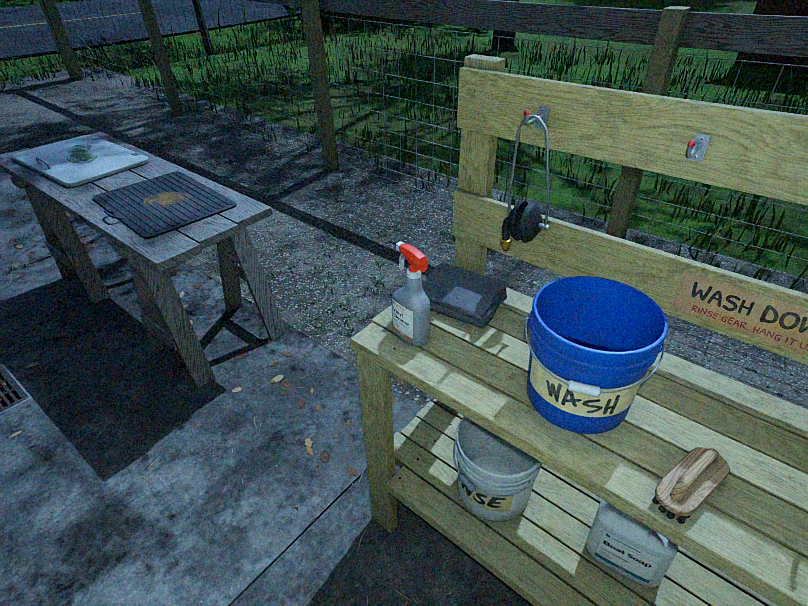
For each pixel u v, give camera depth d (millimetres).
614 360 898
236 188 4057
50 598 1622
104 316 2756
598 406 978
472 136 1299
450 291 1366
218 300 2851
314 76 3862
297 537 1752
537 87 1111
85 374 2405
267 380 2343
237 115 5580
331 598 1590
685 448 1007
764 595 826
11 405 2264
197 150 4744
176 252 1875
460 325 1321
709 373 1168
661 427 1048
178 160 4551
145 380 2363
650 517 904
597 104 1048
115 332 2646
